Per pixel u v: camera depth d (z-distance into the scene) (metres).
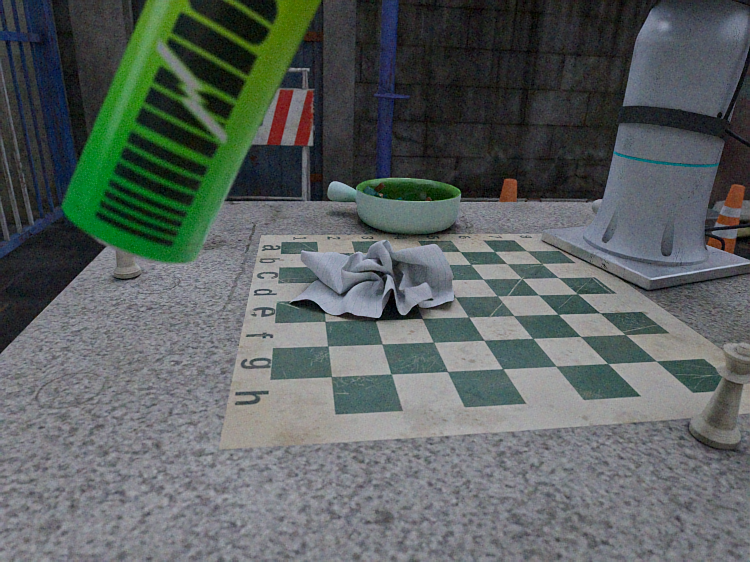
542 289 0.591
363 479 0.312
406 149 3.179
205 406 0.371
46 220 2.627
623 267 0.625
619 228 0.660
